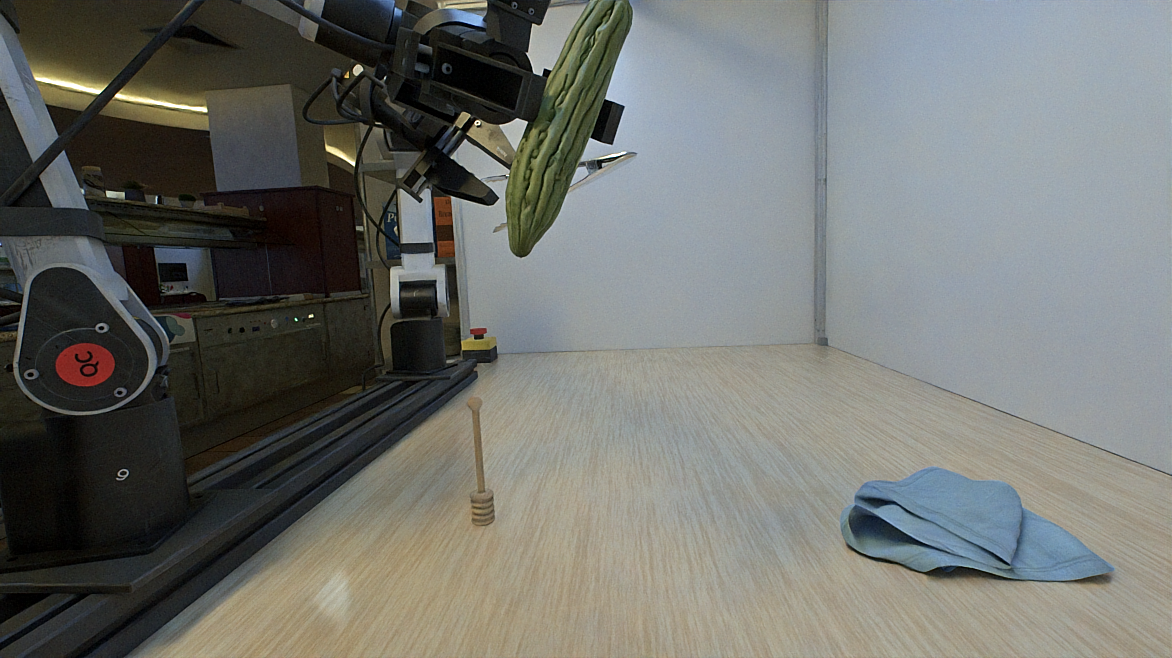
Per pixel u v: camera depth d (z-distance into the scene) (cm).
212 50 378.8
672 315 131.9
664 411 75.9
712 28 123.3
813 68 122.8
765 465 54.4
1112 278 52.8
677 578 35.5
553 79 30.3
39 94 33.6
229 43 371.7
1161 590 32.1
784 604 32.4
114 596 29.7
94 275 31.5
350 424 62.0
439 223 234.9
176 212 373.5
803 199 126.4
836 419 68.6
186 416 318.8
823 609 31.7
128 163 635.7
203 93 468.9
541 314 134.2
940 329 81.6
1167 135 47.0
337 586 36.4
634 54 125.2
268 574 38.2
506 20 34.9
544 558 38.7
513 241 27.1
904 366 92.4
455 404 85.4
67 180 32.8
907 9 87.4
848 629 30.0
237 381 357.8
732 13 122.6
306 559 40.1
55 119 460.9
